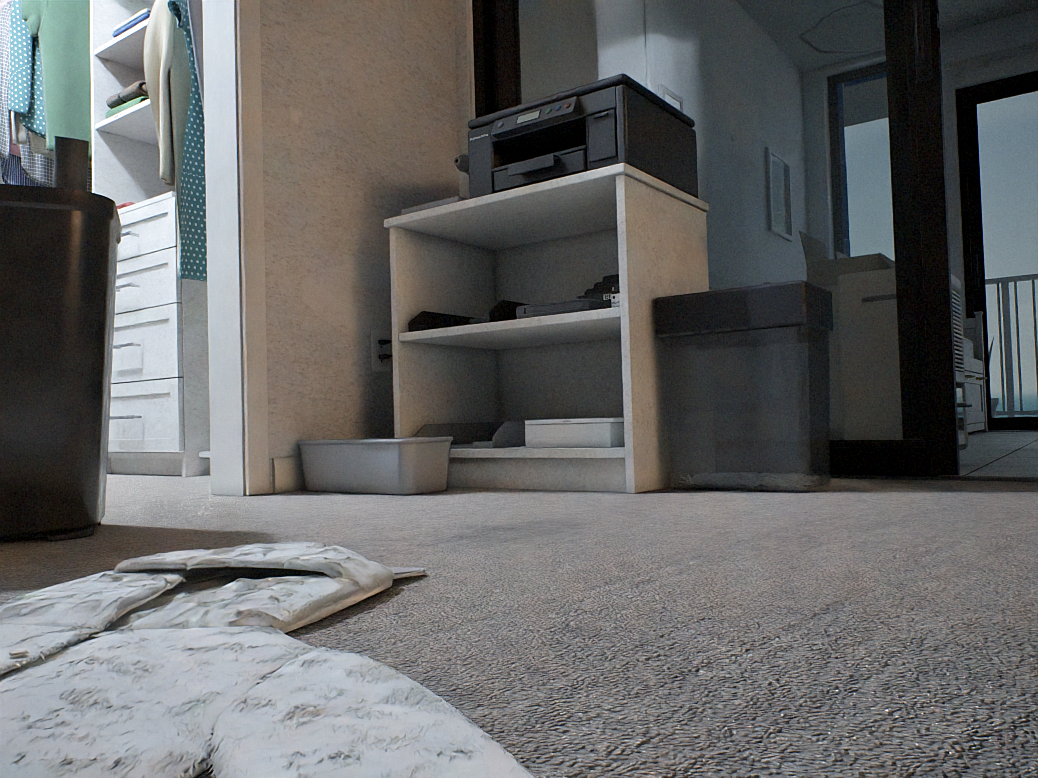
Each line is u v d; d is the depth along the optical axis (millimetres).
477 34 2496
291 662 487
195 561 756
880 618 596
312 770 333
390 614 654
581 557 895
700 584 734
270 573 828
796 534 1017
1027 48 4677
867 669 480
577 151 1735
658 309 1693
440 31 2469
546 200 1822
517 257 2294
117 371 2883
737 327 1593
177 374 2661
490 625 609
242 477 1845
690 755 366
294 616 606
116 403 2900
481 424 2226
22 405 1138
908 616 599
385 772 323
